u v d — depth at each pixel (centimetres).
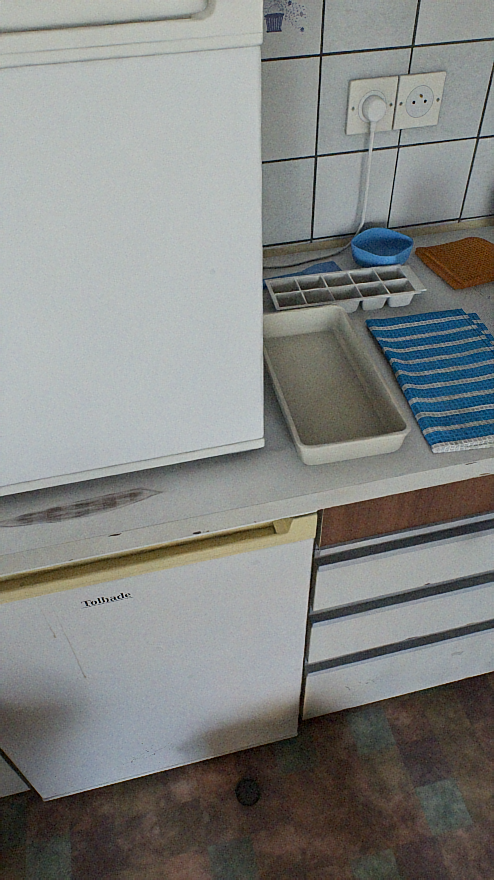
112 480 78.0
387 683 128.5
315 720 141.8
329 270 113.4
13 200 51.6
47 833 127.0
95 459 73.8
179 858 123.3
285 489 76.1
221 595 89.7
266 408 87.0
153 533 73.7
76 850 124.7
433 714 142.1
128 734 115.0
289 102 101.2
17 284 56.7
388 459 79.3
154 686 104.3
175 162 52.6
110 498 75.8
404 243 114.4
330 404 86.7
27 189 51.3
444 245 117.9
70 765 118.5
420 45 100.0
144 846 124.9
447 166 115.4
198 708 114.4
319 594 96.9
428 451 80.2
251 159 53.9
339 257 117.5
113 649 93.0
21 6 44.9
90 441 71.7
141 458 75.5
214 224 57.1
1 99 46.5
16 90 46.3
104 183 52.4
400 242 115.0
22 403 65.8
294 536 83.7
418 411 84.4
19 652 87.6
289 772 134.1
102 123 49.2
